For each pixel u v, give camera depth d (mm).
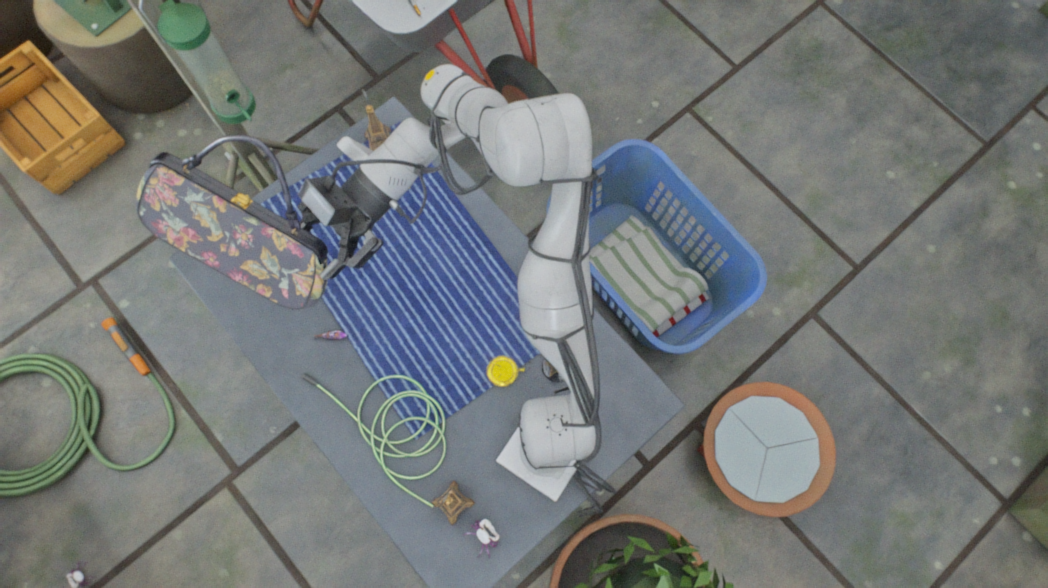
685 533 2016
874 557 2010
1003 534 2038
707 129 2399
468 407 1342
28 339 2126
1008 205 2344
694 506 2038
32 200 2256
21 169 2286
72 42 2047
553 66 2452
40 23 2062
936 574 2002
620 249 2240
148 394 2088
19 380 2090
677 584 1358
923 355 2187
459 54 2456
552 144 784
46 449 2035
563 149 791
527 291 893
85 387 2050
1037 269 2280
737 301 2031
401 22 2012
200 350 2130
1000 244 2302
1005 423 2132
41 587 1929
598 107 2410
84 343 2127
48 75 2325
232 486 2021
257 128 2352
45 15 2070
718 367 2158
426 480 1301
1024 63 2508
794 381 2152
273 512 2002
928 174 2369
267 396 2096
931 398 2148
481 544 1272
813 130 2406
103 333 2137
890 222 2315
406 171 1084
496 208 1463
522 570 1975
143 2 1393
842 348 2187
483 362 1364
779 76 2465
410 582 1958
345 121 2368
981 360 2187
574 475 1311
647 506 2034
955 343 2201
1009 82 2483
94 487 2008
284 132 2350
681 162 2358
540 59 2459
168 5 1156
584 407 960
